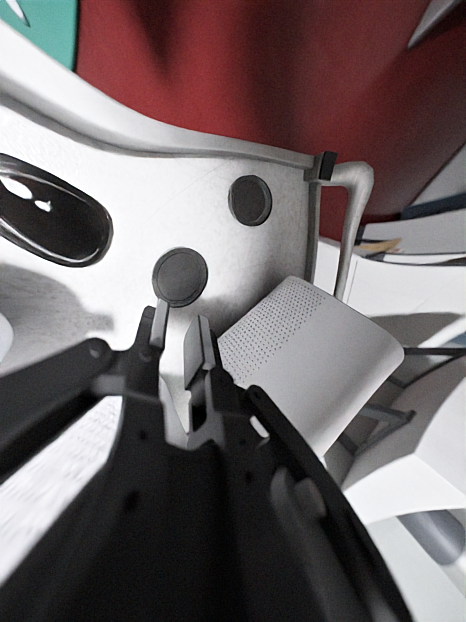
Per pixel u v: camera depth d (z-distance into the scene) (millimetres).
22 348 116
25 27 498
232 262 184
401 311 637
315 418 100
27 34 500
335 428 100
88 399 51
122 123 86
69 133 89
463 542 267
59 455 90
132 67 569
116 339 152
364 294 749
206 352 83
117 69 558
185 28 606
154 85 595
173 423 139
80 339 132
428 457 207
